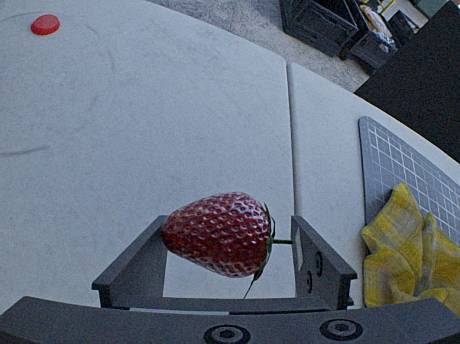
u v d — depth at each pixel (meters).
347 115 0.396
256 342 0.054
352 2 2.104
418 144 0.464
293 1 1.928
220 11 1.766
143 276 0.104
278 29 1.950
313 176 0.314
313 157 0.327
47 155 0.208
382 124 0.431
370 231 0.306
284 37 1.930
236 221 0.123
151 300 0.077
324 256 0.095
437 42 0.801
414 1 5.816
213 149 0.275
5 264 0.163
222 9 1.787
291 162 0.310
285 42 1.902
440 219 0.393
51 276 0.175
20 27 0.242
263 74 0.356
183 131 0.270
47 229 0.187
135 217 0.218
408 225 0.316
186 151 0.262
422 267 0.304
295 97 0.362
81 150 0.222
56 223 0.191
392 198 0.322
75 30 0.270
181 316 0.063
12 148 0.197
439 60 0.822
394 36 2.136
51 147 0.212
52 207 0.194
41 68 0.235
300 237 0.130
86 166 0.218
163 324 0.060
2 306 0.150
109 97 0.253
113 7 0.306
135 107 0.260
